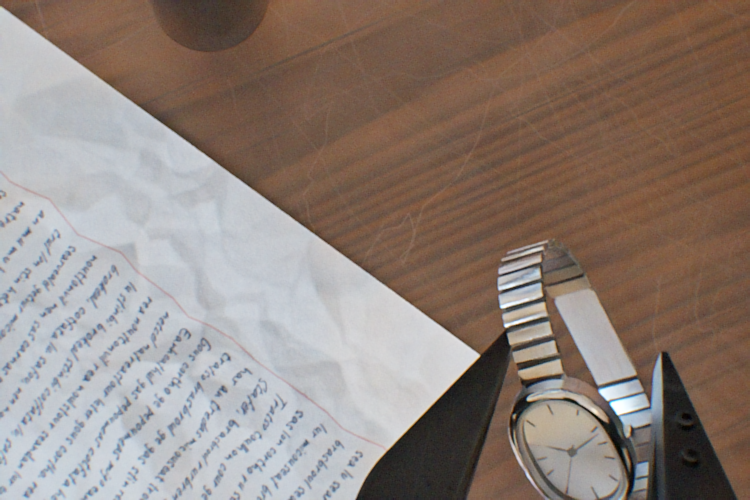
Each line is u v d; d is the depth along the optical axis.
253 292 0.626
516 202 0.630
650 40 0.638
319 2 0.643
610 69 0.637
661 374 0.473
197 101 0.638
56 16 0.645
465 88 0.637
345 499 0.613
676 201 0.629
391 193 0.631
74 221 0.631
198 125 0.637
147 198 0.632
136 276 0.627
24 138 0.636
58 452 0.617
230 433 0.617
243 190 0.632
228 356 0.622
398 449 0.447
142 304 0.625
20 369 0.621
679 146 0.632
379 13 0.642
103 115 0.637
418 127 0.635
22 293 0.626
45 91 0.639
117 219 0.630
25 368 0.622
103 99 0.638
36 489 0.615
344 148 0.634
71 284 0.627
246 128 0.636
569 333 0.622
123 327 0.624
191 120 0.637
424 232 0.629
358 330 0.623
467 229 0.629
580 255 0.626
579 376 0.619
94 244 0.629
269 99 0.638
